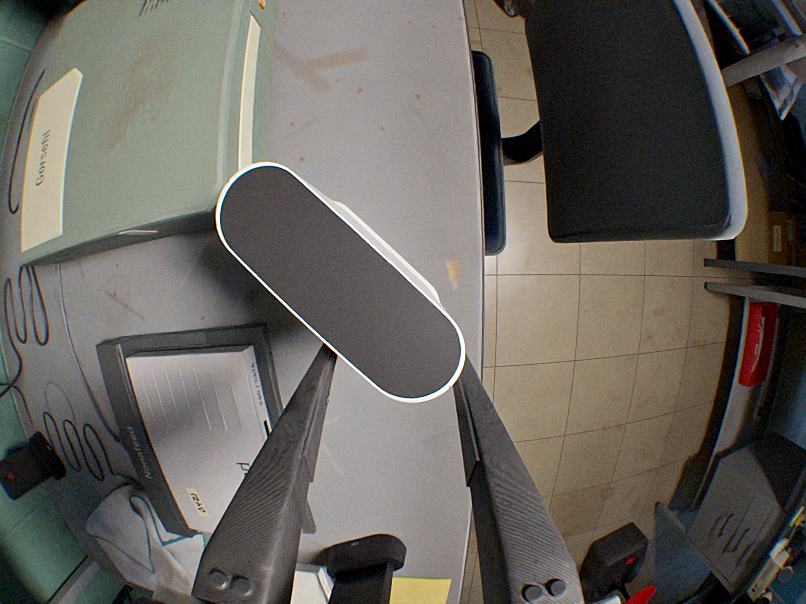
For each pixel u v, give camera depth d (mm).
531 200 1010
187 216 168
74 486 285
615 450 1155
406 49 218
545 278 1047
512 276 1046
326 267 114
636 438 1150
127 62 143
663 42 150
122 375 215
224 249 241
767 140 770
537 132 533
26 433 275
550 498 1182
